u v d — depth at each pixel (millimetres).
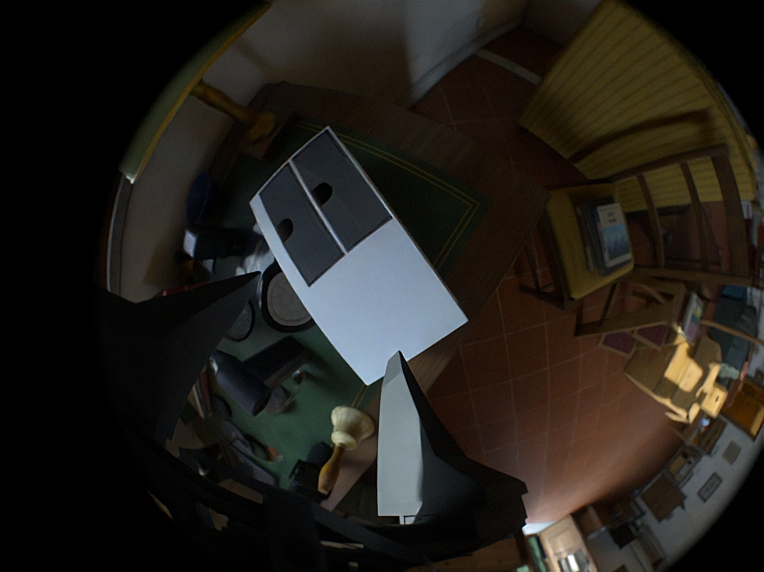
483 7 338
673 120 201
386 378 101
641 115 295
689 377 640
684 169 260
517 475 1394
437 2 231
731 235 176
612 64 195
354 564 525
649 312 661
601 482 1628
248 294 66
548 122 643
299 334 298
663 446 1719
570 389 1234
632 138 414
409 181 266
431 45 514
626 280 848
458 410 1212
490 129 922
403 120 246
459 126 914
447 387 1176
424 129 251
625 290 1125
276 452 350
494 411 1227
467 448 1283
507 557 872
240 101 174
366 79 477
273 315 192
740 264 162
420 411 77
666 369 881
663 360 935
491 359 1156
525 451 1328
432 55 595
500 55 782
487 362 1158
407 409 80
